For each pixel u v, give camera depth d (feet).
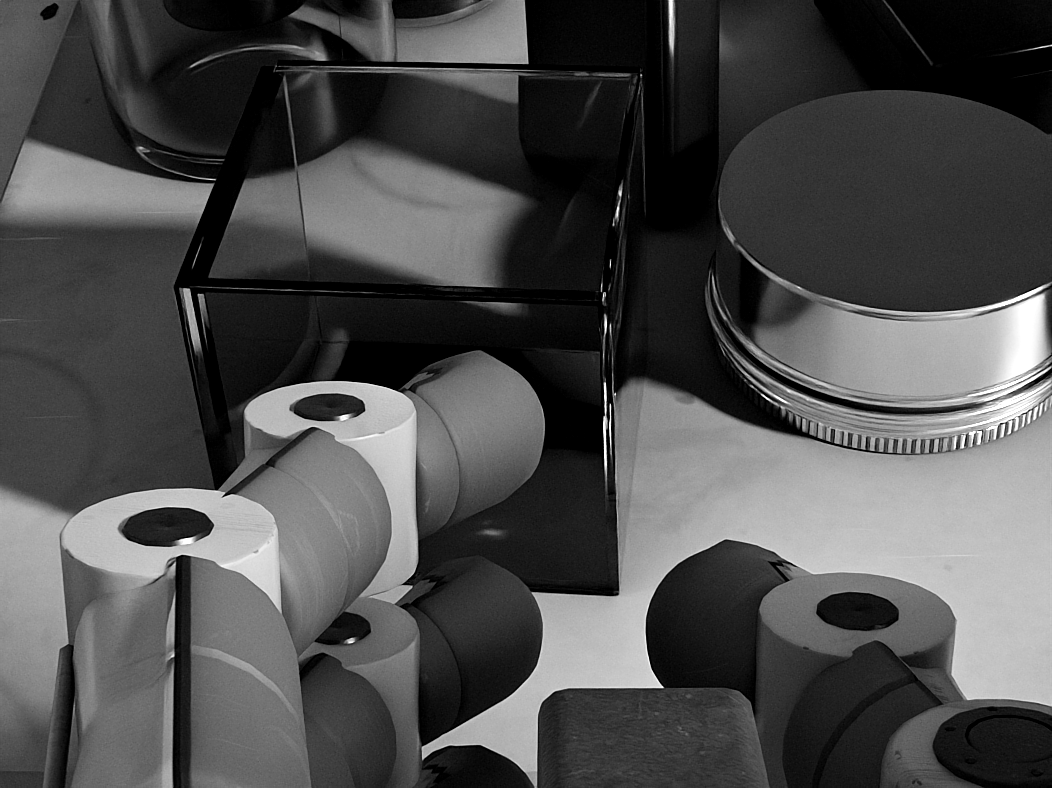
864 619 0.859
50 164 1.763
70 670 0.686
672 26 1.512
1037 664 1.291
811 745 0.816
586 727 0.431
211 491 0.743
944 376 1.394
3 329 1.595
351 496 0.783
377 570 0.806
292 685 0.650
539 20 1.602
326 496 0.770
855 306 1.369
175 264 1.647
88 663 0.653
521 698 1.293
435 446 0.845
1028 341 1.399
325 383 0.862
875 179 1.473
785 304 1.403
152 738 0.579
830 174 1.480
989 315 1.365
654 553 1.382
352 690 0.827
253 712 0.598
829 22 1.829
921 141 1.506
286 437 0.805
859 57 1.792
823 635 0.849
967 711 0.764
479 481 0.866
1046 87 1.681
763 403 1.475
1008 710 0.764
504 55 1.856
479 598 0.912
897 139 1.509
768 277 1.403
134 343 1.574
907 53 1.674
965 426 1.426
